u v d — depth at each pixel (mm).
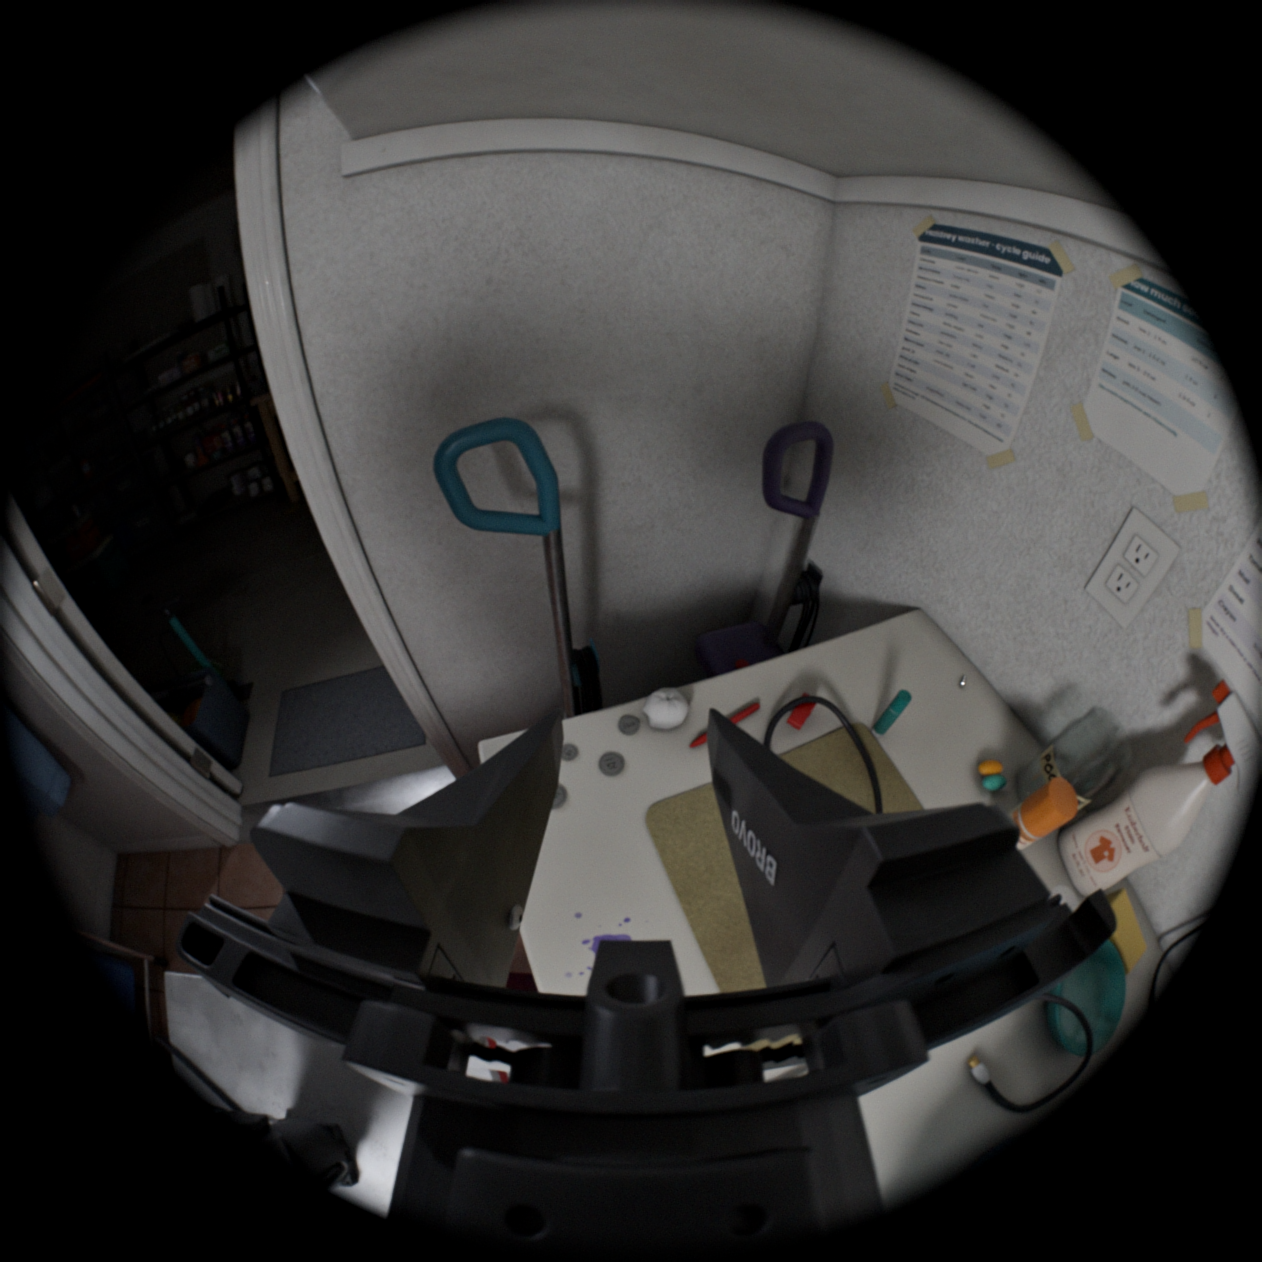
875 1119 154
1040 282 238
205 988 157
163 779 728
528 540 713
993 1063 160
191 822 818
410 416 501
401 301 392
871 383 541
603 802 369
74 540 1487
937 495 497
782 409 699
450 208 331
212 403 2073
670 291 500
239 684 1461
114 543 1897
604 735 419
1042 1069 134
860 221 413
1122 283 150
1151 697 242
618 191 376
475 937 63
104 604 1791
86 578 1677
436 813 69
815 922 57
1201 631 179
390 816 61
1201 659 180
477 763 1110
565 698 732
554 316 480
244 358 2095
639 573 855
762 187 404
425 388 484
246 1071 121
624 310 503
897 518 580
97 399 1417
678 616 985
